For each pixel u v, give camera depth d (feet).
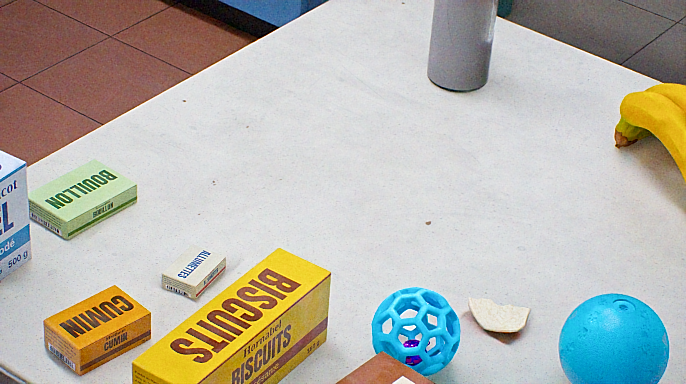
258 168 5.262
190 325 4.202
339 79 5.760
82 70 10.478
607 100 5.756
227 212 5.050
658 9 11.682
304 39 5.982
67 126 9.920
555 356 4.575
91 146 5.307
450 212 5.125
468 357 4.548
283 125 5.486
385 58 5.904
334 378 4.439
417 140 5.461
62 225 4.859
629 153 5.477
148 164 5.242
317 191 5.175
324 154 5.355
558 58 5.984
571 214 5.158
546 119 5.624
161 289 4.713
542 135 5.537
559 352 4.381
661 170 5.403
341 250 4.924
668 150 5.168
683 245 5.057
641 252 5.012
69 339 4.353
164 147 5.329
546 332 4.661
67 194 4.951
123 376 4.392
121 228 4.946
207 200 5.096
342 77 5.773
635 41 11.265
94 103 10.157
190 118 5.486
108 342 4.397
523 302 4.769
